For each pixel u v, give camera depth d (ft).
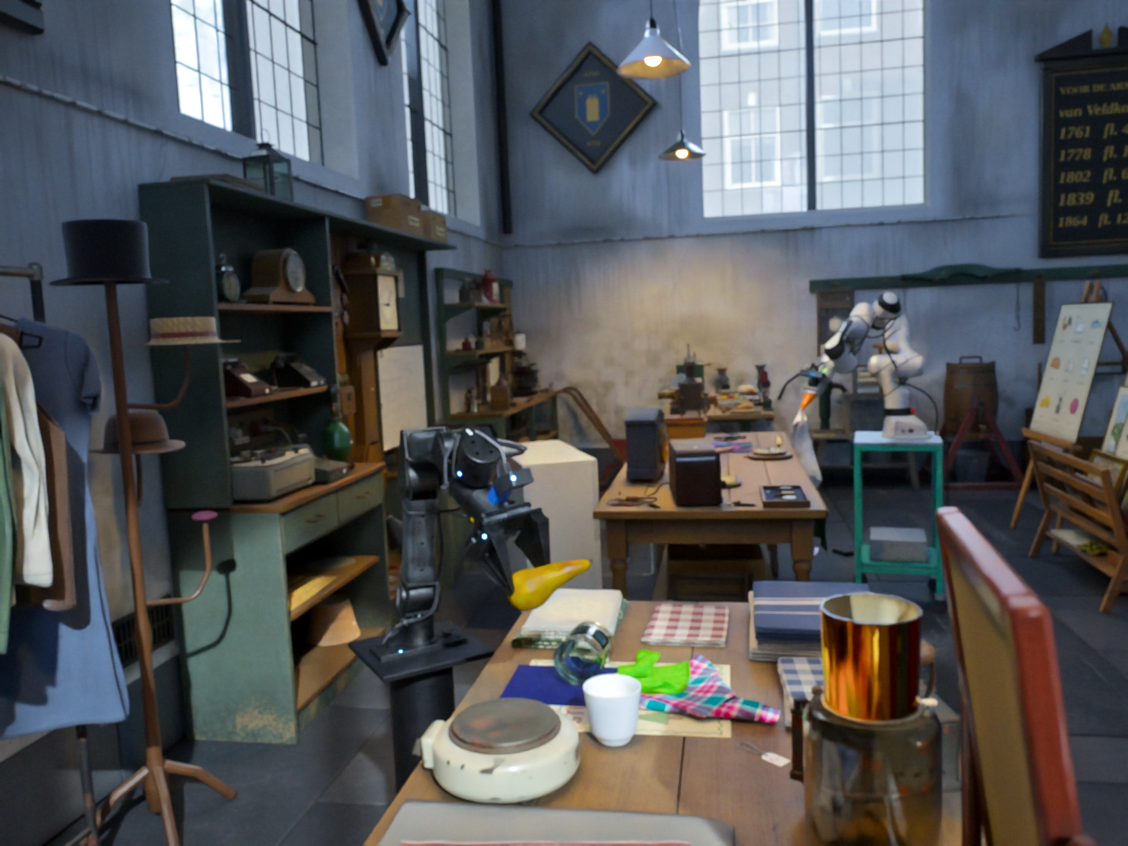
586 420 25.557
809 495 9.942
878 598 3.214
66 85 8.574
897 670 2.933
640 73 12.582
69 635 6.947
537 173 25.051
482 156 23.568
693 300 24.644
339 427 12.009
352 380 14.437
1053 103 22.425
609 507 9.768
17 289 7.916
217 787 8.579
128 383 9.358
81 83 8.777
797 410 24.453
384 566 12.587
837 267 23.860
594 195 24.828
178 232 9.447
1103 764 8.669
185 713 10.067
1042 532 15.782
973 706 2.571
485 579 16.063
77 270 7.570
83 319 8.724
